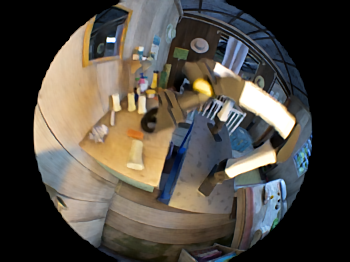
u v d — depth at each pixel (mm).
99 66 245
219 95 166
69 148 198
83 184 270
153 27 382
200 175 394
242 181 1139
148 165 320
